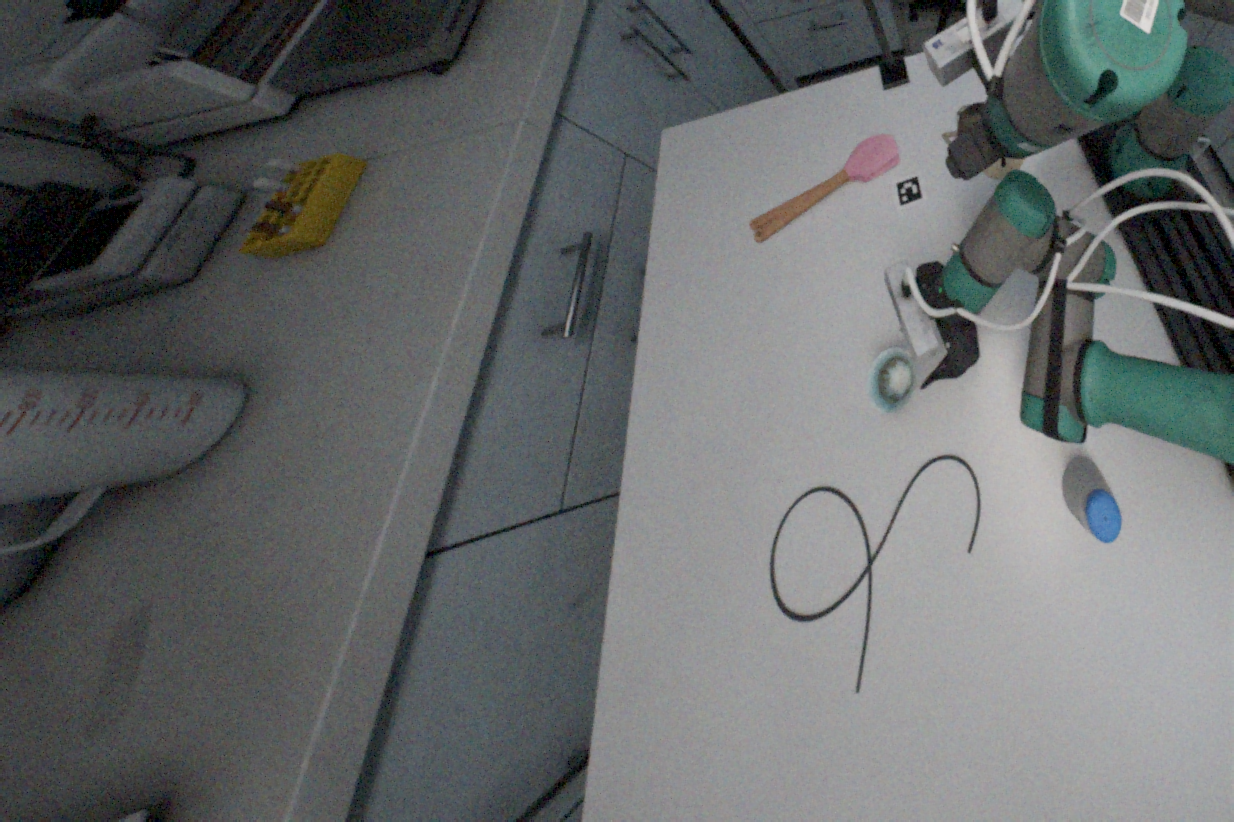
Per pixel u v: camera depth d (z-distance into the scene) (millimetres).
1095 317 554
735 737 382
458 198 530
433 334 452
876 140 654
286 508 381
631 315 707
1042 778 369
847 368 528
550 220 609
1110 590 427
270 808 299
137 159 559
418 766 370
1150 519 454
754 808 362
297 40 614
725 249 604
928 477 473
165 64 511
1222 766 371
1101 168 610
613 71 804
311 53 599
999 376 522
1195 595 424
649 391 517
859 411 505
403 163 556
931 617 418
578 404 584
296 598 352
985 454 483
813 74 1754
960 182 653
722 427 498
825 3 1420
